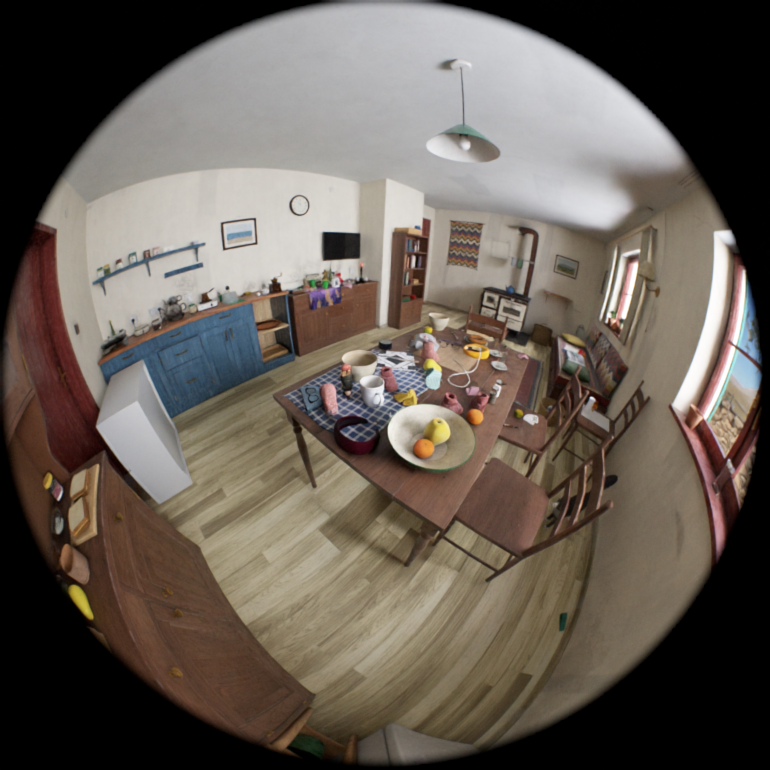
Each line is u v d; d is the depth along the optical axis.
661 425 0.641
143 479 0.848
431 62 0.287
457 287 4.993
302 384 1.011
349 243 3.085
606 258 2.440
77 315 0.569
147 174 0.659
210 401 1.975
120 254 0.939
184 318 1.600
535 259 3.362
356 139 1.290
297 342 2.734
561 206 1.876
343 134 1.180
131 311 1.288
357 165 1.968
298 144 1.265
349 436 0.761
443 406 0.859
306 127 0.983
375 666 0.476
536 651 0.388
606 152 0.408
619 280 1.881
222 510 1.089
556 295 3.496
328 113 0.824
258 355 2.324
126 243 0.944
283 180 1.931
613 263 1.863
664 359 0.730
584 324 3.348
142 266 1.212
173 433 1.436
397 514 1.225
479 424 0.832
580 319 3.375
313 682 0.358
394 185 2.631
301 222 2.432
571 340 2.722
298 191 2.157
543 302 3.807
